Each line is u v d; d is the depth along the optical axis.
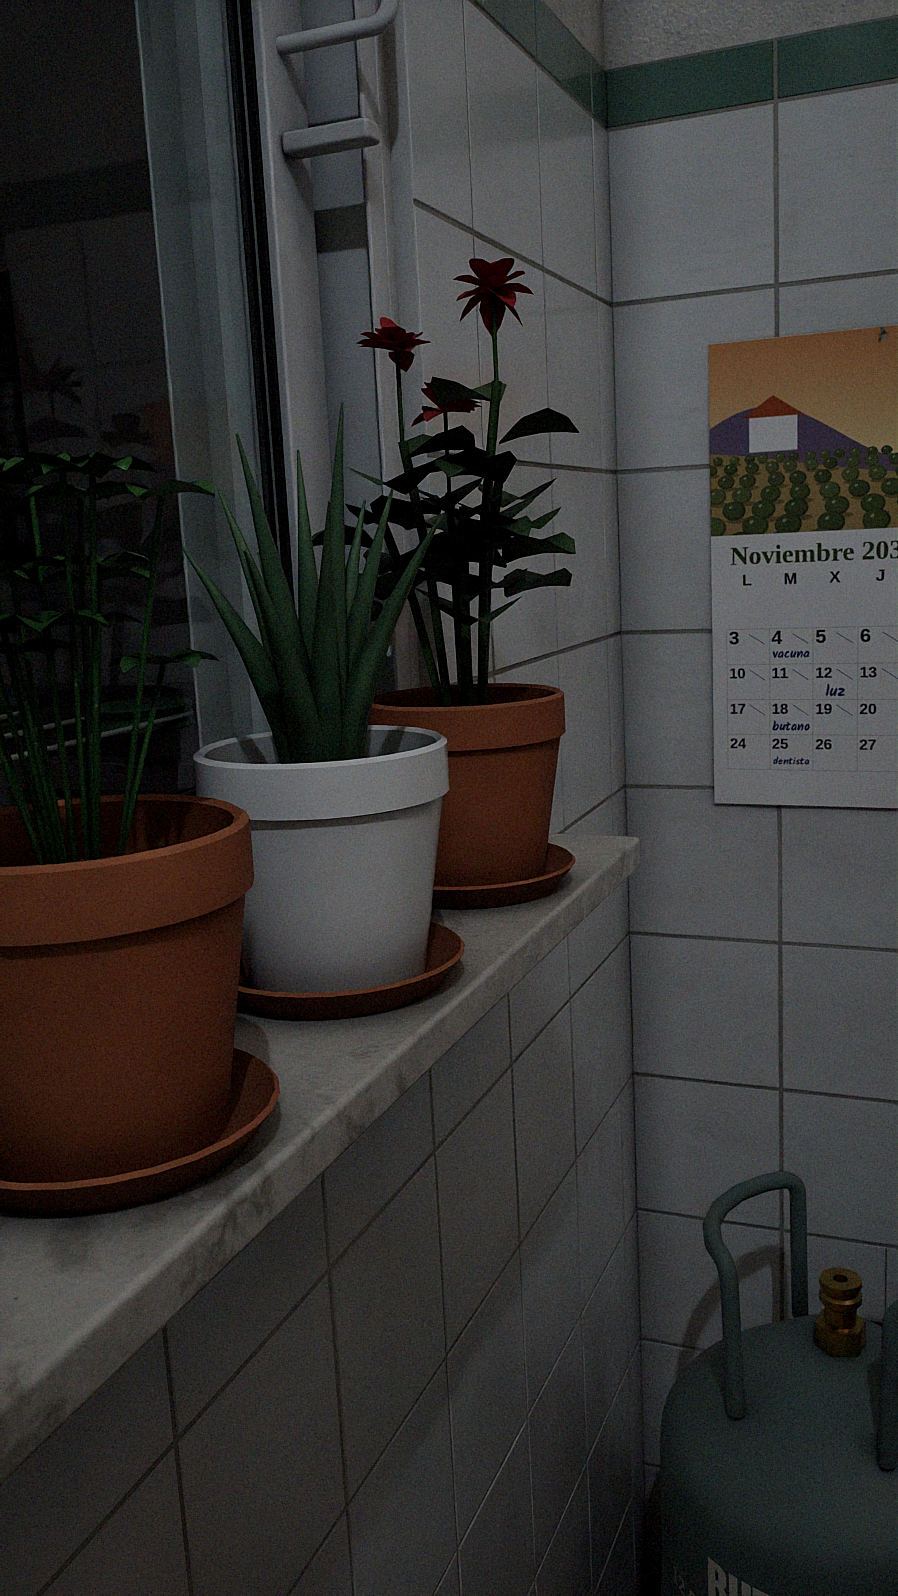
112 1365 0.352
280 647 0.533
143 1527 0.578
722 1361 1.141
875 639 1.177
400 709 0.694
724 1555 1.023
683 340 1.194
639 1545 1.426
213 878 0.404
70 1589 0.532
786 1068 1.288
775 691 1.219
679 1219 1.363
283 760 0.575
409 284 0.816
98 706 0.406
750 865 1.263
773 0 1.114
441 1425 0.894
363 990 0.545
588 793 1.179
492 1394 0.985
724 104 1.143
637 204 1.186
